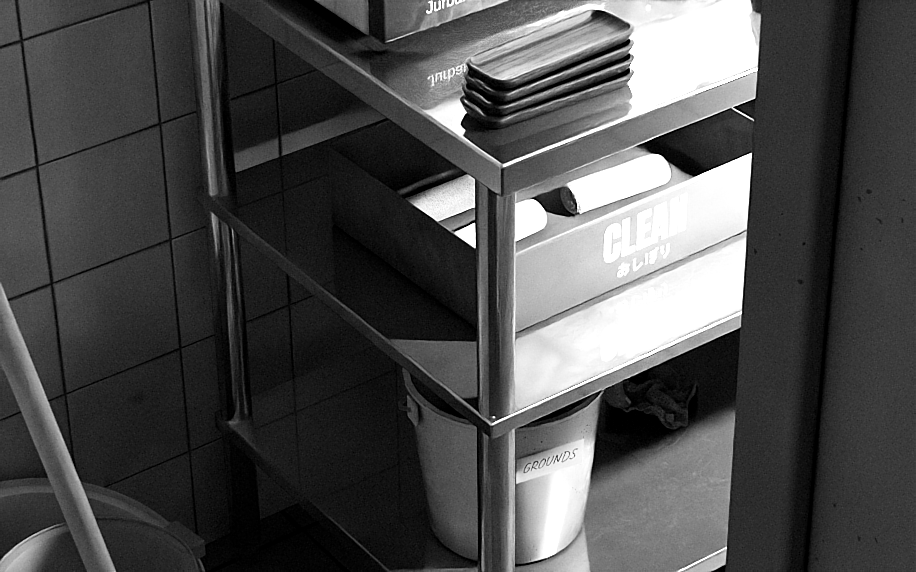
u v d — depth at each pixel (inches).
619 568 105.97
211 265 110.42
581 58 88.95
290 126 112.32
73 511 80.13
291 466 112.13
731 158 107.53
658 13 95.85
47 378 110.42
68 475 79.21
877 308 25.99
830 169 25.50
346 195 104.07
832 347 26.86
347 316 100.92
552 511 104.75
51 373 110.43
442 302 100.62
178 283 112.53
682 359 118.91
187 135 108.94
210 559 120.51
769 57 25.29
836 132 25.28
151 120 107.36
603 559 106.48
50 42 102.37
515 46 89.45
